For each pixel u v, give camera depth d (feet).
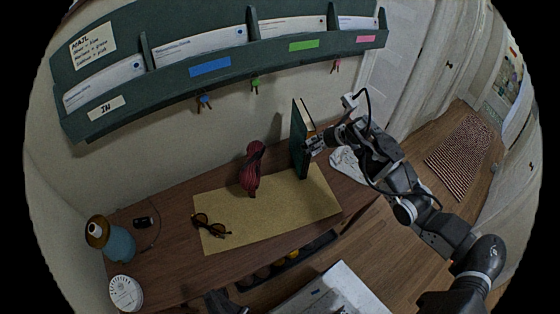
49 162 1.153
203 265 1.853
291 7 1.614
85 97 1.076
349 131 1.592
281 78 2.255
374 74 5.526
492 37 5.611
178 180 2.510
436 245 1.053
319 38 1.778
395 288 3.855
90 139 1.389
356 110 3.511
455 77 5.926
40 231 0.748
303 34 1.667
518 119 5.947
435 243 1.059
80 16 0.675
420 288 3.775
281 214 2.247
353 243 4.595
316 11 1.758
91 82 1.059
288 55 1.763
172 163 2.262
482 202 5.225
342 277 2.766
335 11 1.741
